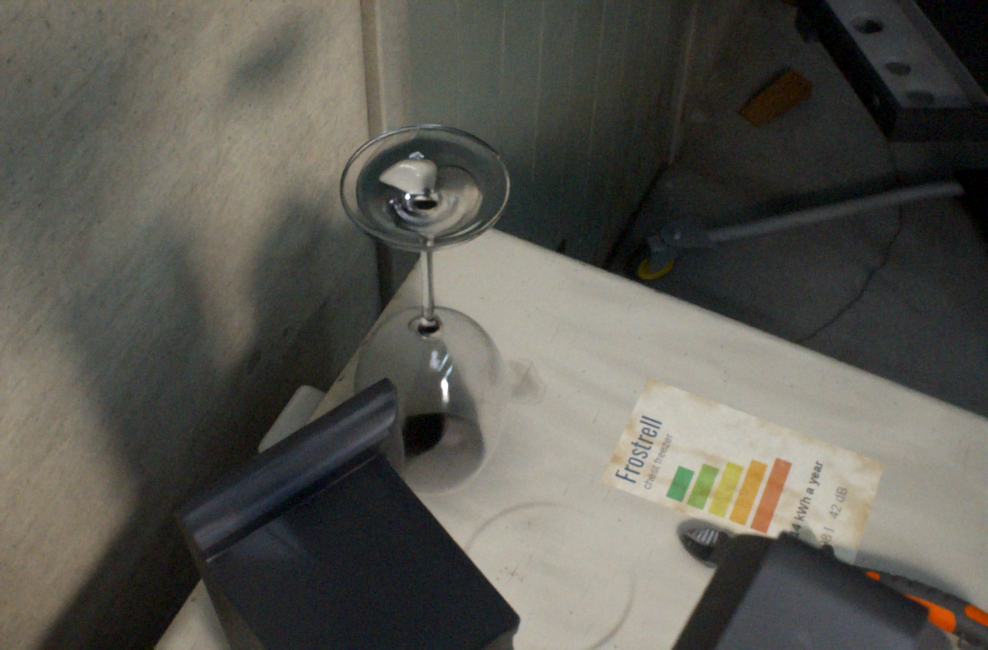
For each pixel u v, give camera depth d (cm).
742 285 202.4
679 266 204.5
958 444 82.3
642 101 186.2
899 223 211.0
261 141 85.9
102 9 64.4
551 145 150.6
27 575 77.5
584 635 74.2
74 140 66.5
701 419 83.3
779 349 86.8
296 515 54.6
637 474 80.8
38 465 74.5
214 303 88.4
